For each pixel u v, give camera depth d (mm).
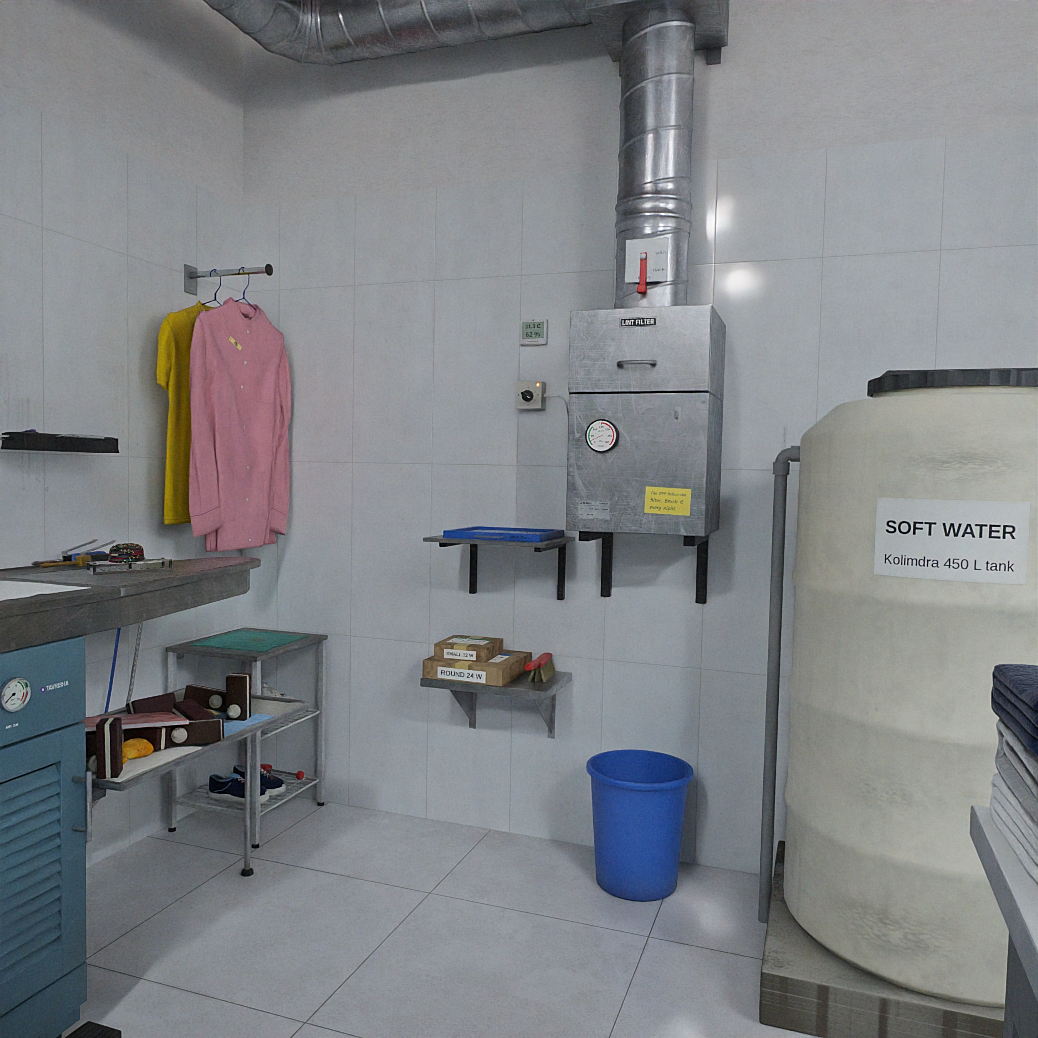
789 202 2462
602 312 2319
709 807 2613
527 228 2727
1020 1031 702
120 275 2559
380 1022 1846
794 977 1839
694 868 2606
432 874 2531
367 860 2613
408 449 2900
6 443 2143
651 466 2304
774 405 2500
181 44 2771
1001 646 1693
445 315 2834
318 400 3008
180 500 2675
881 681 1803
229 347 2713
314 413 3016
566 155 2683
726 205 2521
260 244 3060
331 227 2962
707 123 2537
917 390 1895
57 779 1688
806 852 1990
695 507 2270
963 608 1704
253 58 3046
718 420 2451
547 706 2716
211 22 2898
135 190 2602
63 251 2367
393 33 2600
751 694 2557
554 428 2725
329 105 2953
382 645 2965
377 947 2137
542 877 2527
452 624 2873
